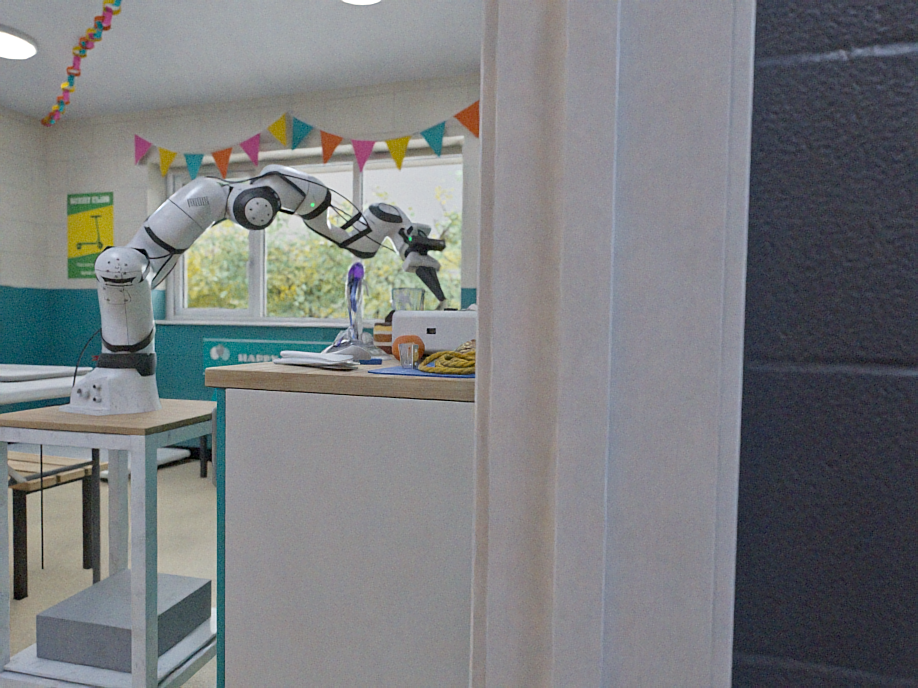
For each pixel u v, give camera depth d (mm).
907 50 403
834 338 422
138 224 3909
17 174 3937
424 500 799
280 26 2731
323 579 849
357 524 830
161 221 1372
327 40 2859
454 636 793
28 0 2543
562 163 399
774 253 432
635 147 385
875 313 414
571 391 390
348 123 3433
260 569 881
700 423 379
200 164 3692
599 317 383
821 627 430
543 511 411
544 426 408
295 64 3134
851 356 419
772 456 436
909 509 412
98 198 3997
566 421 392
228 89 3490
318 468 846
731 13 366
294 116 3483
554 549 409
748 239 436
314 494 849
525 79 405
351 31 2767
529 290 408
